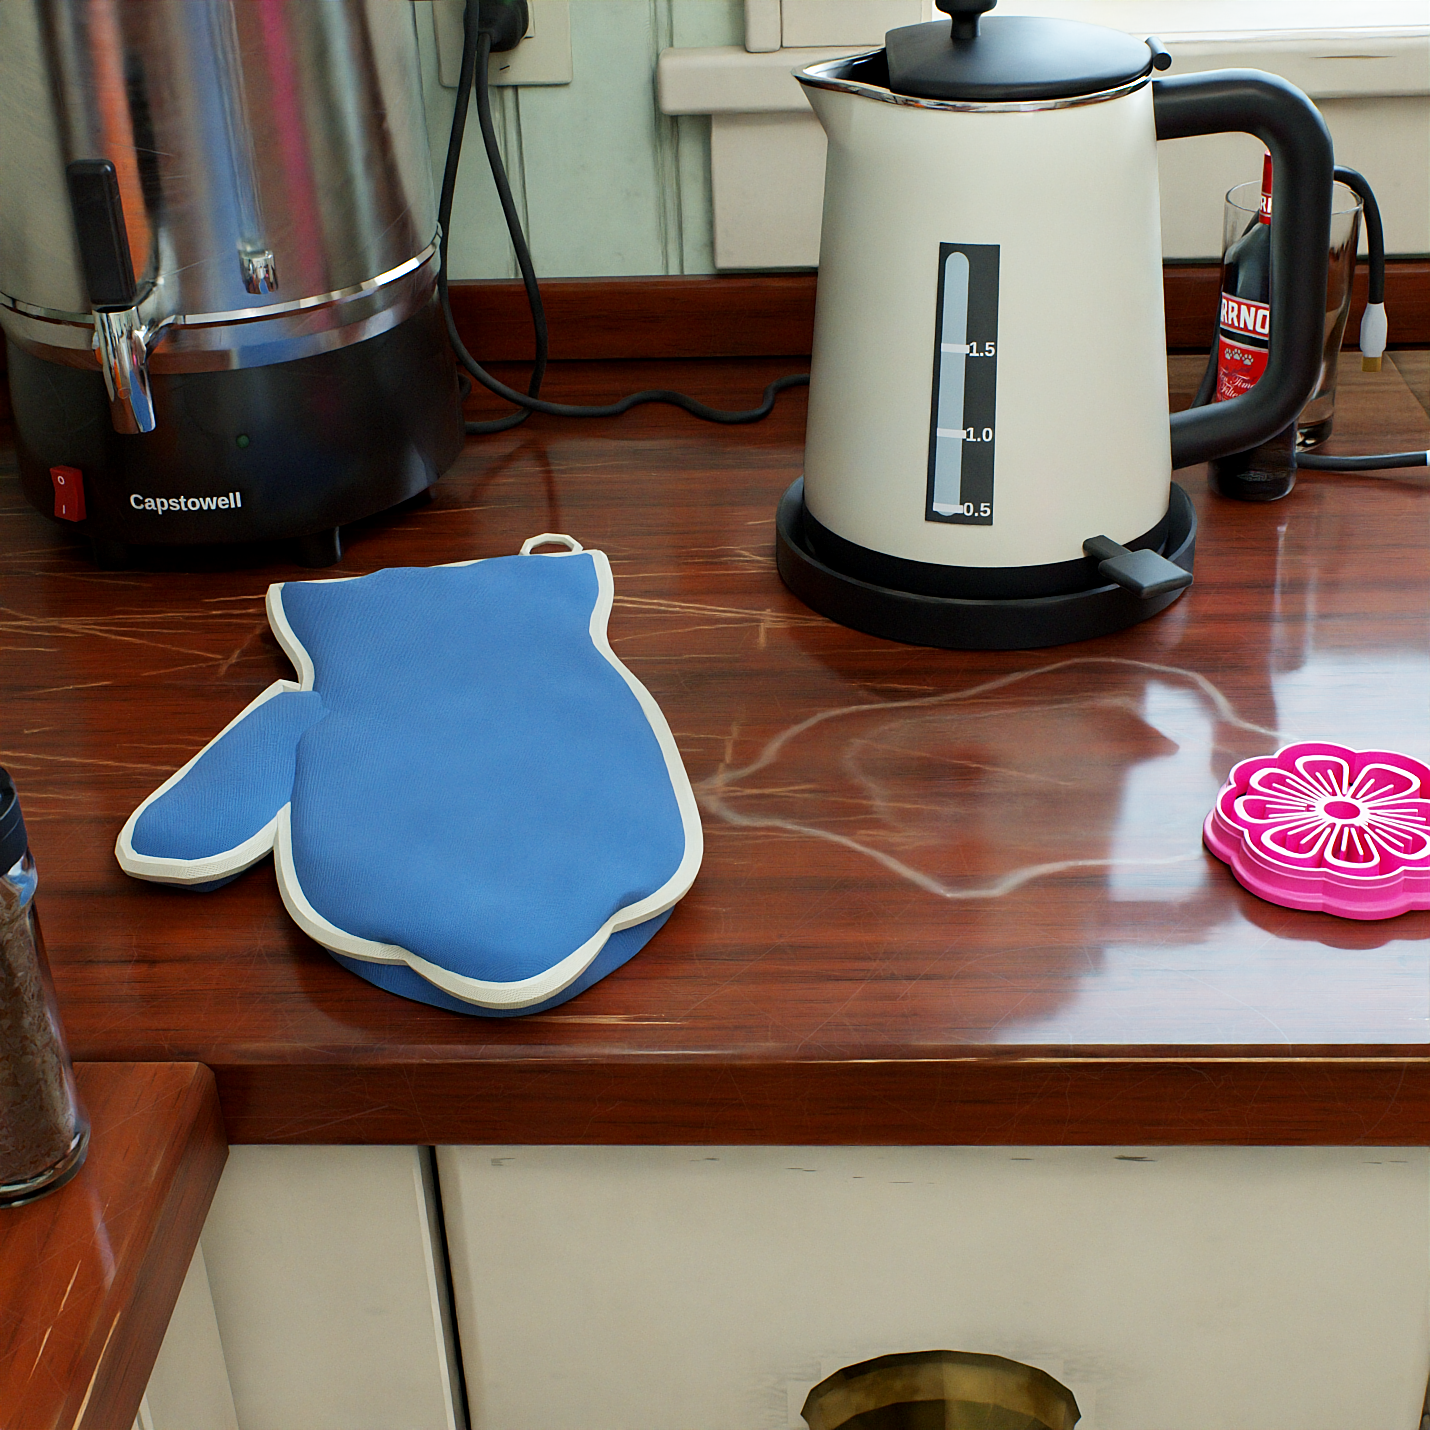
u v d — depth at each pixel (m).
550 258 1.160
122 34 0.820
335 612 0.856
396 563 0.957
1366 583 0.904
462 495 1.020
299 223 0.874
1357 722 0.804
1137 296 0.835
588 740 0.758
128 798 0.789
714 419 1.087
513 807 0.717
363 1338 0.741
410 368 0.945
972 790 0.772
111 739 0.827
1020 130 0.788
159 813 0.734
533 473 1.040
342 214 0.885
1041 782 0.775
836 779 0.782
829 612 0.890
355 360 0.918
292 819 0.736
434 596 0.863
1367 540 0.940
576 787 0.727
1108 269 0.819
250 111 0.844
